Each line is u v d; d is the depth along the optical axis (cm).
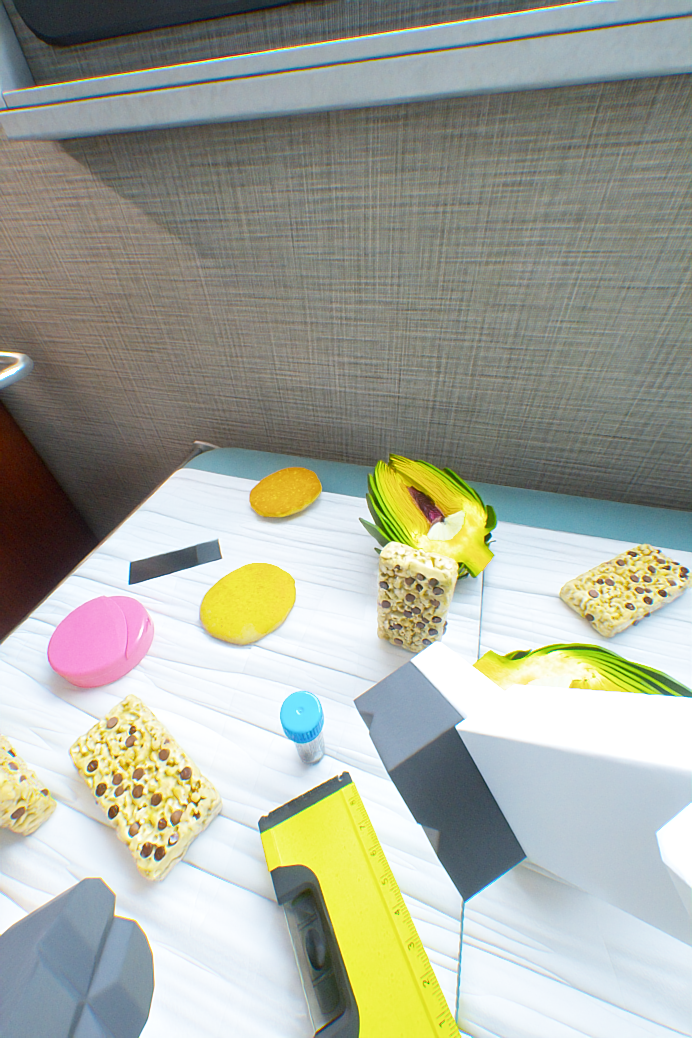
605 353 34.3
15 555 71.7
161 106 28.7
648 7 20.0
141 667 25.9
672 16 20.0
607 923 16.4
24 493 71.3
